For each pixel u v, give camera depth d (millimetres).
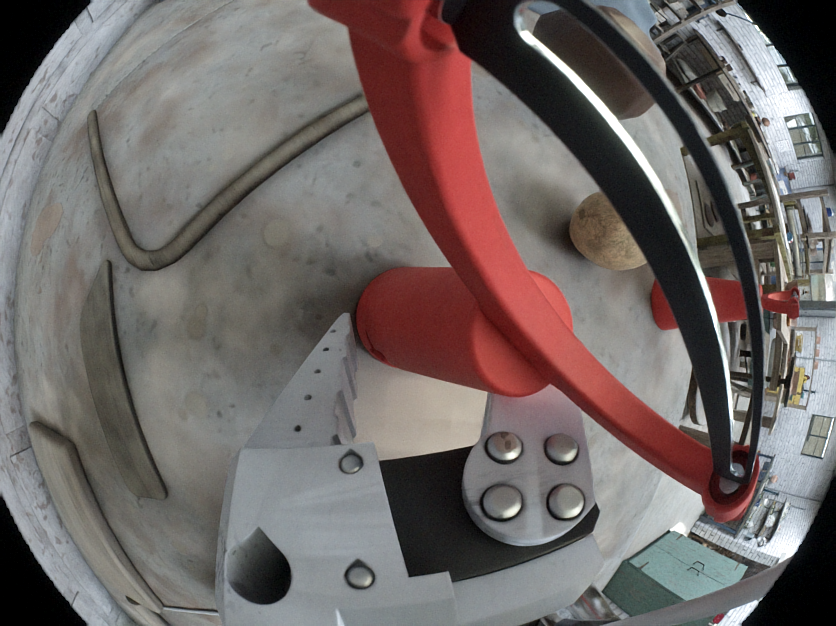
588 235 128
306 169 125
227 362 119
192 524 110
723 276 1490
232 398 119
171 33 90
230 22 104
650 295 174
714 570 575
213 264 117
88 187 90
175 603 95
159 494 101
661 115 193
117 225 93
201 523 112
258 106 117
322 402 68
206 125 111
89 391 95
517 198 148
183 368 113
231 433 119
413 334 63
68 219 85
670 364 184
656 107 192
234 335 120
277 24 114
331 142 127
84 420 92
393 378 135
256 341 122
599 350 162
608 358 164
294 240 125
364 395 133
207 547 112
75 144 77
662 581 859
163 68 95
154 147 103
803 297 1233
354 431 82
